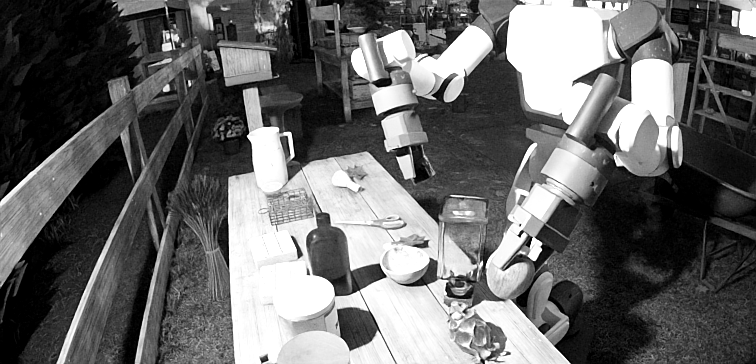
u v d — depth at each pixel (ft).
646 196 7.684
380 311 2.855
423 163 2.551
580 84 1.719
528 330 2.547
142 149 6.975
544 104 3.005
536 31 2.789
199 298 6.612
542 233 1.608
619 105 1.525
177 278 7.168
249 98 7.351
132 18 28.885
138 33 29.712
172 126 9.856
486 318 2.700
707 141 6.910
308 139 14.265
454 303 2.395
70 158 3.705
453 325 2.377
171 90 28.164
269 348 2.559
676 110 12.945
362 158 5.624
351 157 5.685
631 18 2.293
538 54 2.852
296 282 2.543
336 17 13.889
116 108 5.506
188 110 13.013
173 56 12.849
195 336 5.732
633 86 2.318
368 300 2.973
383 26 33.194
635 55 2.308
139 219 5.882
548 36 2.718
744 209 4.981
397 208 4.254
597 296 6.010
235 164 12.558
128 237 5.201
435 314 2.785
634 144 1.495
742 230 5.015
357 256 3.505
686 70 12.330
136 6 20.889
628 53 2.359
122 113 5.786
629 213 8.239
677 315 5.266
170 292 6.731
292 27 36.886
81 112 9.917
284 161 4.903
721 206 5.353
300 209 4.098
